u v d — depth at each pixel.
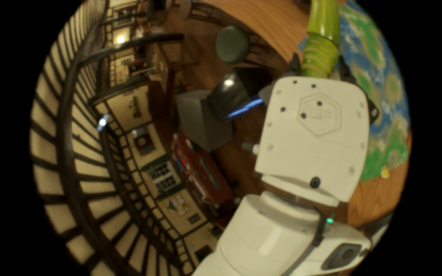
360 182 0.169
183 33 2.238
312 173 0.061
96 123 2.392
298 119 0.082
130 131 4.653
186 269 1.793
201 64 2.252
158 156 4.899
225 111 1.343
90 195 0.976
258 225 0.056
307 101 0.081
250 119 1.888
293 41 0.224
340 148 0.053
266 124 0.101
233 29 0.629
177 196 4.595
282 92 0.100
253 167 2.275
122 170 3.588
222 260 0.055
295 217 0.053
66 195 0.379
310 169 0.063
